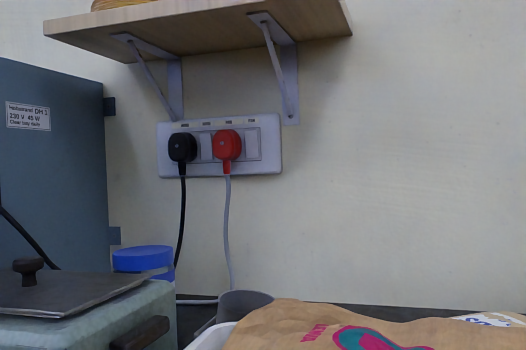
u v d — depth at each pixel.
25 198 0.559
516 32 0.531
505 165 0.539
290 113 0.609
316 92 0.606
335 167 0.601
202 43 0.599
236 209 0.646
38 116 0.582
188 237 0.671
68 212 0.629
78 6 0.721
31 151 0.570
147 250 0.541
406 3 0.568
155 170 0.686
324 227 0.608
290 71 0.614
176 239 0.677
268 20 0.505
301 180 0.616
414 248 0.573
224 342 0.398
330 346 0.330
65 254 0.621
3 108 0.532
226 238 0.622
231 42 0.599
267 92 0.628
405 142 0.573
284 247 0.626
